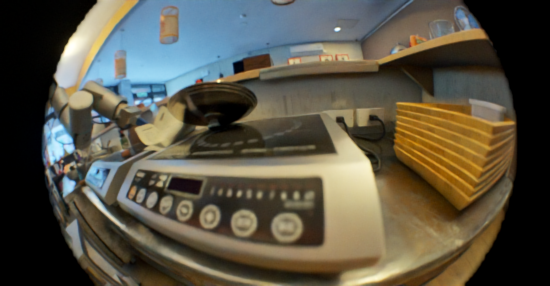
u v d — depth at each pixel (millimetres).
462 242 64
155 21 1199
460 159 119
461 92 243
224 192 131
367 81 510
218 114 385
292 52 3646
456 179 124
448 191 142
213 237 103
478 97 169
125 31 988
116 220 184
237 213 113
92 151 718
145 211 132
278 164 142
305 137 216
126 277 312
